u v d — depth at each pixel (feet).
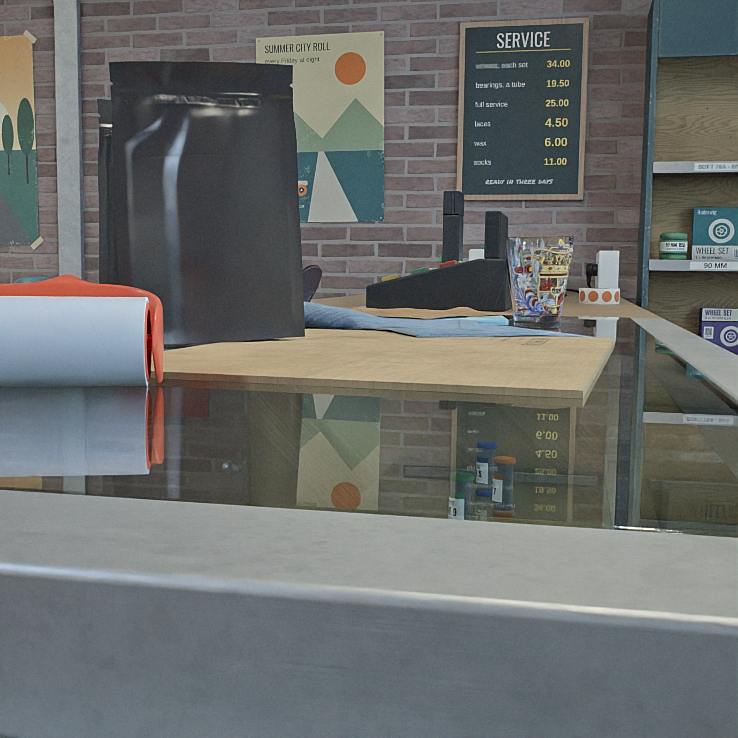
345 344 2.493
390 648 0.609
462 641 0.599
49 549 0.693
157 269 2.525
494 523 0.780
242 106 2.562
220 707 0.638
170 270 2.519
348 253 12.145
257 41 12.110
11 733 0.673
